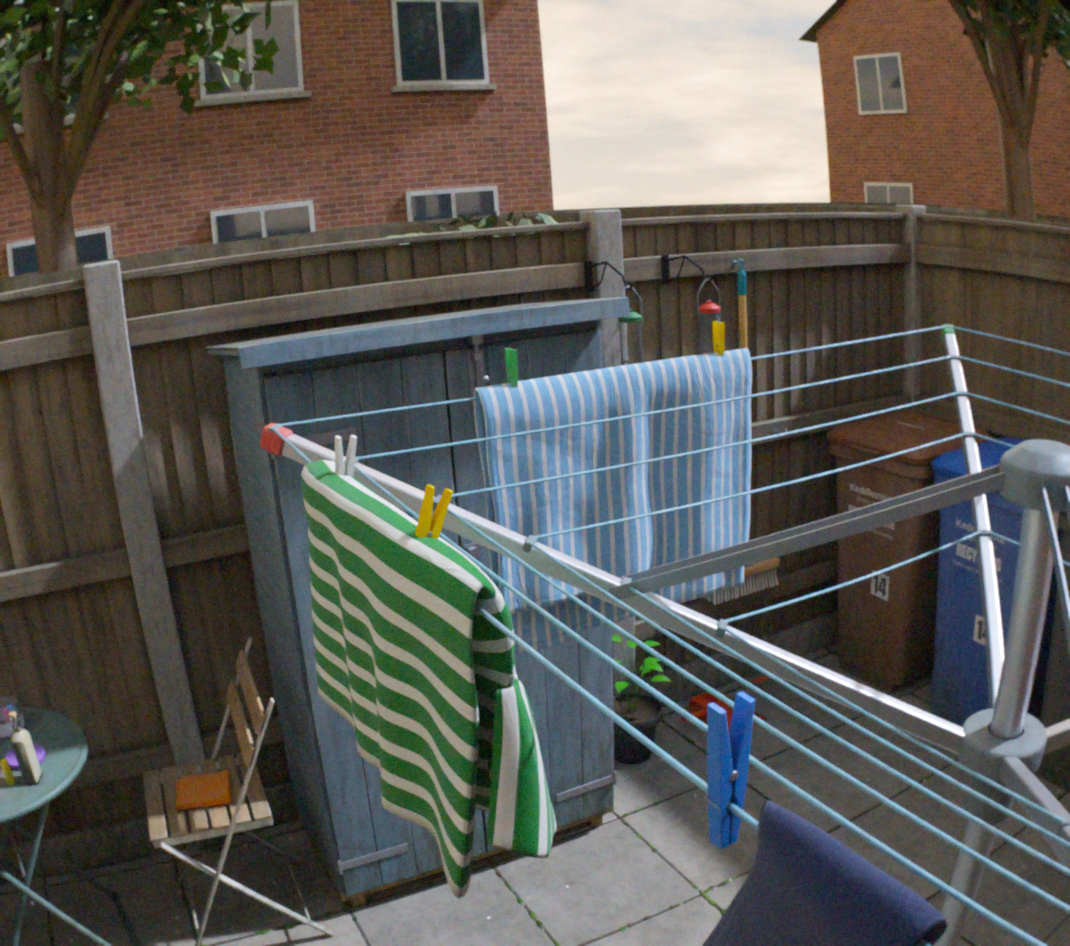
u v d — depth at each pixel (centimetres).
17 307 232.7
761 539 98.9
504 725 61.8
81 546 255.5
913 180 1475.1
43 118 569.2
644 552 140.6
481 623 63.4
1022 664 88.5
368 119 1058.4
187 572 270.8
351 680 84.6
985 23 592.5
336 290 264.5
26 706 258.0
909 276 358.7
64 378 243.2
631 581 105.1
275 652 264.4
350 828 248.3
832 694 85.9
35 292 231.5
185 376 257.1
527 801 62.7
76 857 273.3
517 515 130.6
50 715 236.1
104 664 265.9
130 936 243.0
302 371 215.0
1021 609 87.5
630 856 273.5
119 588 263.1
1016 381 323.5
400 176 1092.2
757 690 72.2
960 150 1356.0
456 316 222.1
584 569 105.3
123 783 277.2
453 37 1067.6
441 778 68.2
